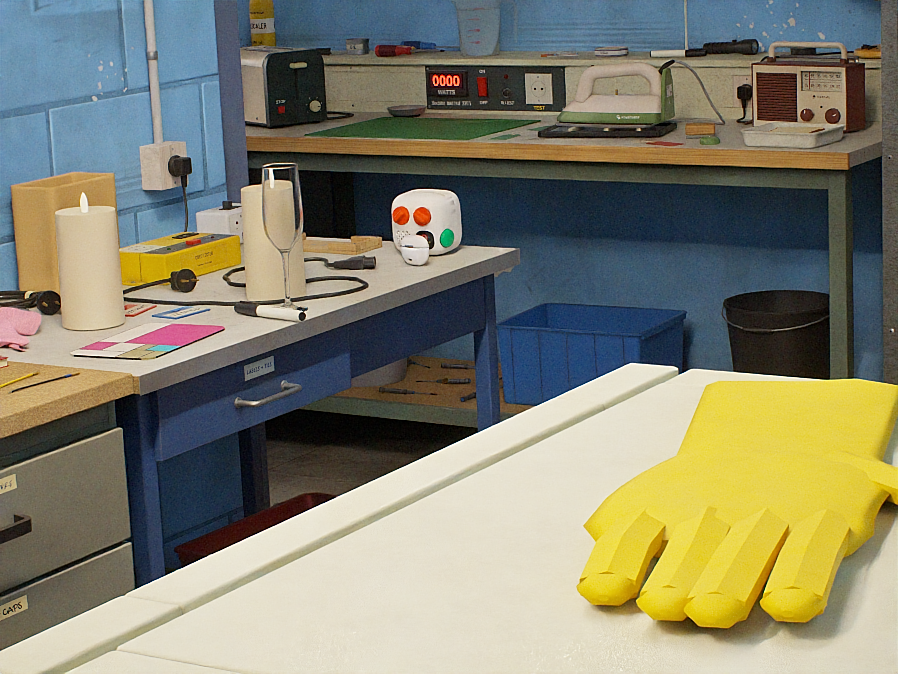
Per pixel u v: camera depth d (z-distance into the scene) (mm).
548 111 5561
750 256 5575
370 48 6045
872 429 838
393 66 5779
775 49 5428
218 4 4006
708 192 5600
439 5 5903
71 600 2855
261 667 640
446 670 631
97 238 3221
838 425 843
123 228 3813
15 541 2758
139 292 3524
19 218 3540
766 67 5036
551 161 5058
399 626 669
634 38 5622
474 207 5972
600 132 5071
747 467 773
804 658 626
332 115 5807
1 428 2707
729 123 5229
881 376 5454
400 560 732
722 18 5485
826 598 654
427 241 3699
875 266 5405
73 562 2873
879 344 5440
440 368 5975
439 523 771
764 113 5063
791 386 913
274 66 5535
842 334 4763
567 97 5528
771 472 768
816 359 5154
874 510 734
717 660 628
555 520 768
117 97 3779
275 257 3370
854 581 689
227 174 4063
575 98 5144
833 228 4725
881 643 635
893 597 673
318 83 5612
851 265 4751
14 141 3574
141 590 714
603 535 712
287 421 6201
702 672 619
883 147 4699
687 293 5688
